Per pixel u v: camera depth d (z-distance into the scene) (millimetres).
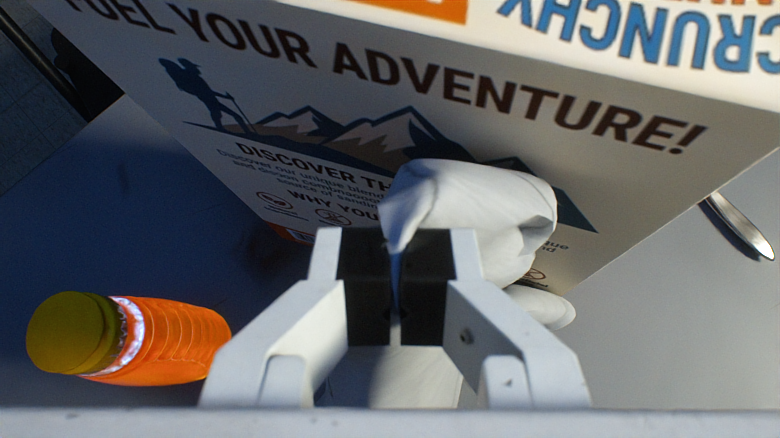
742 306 381
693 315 382
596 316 386
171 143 455
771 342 372
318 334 90
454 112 142
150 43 159
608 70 107
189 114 209
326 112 167
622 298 389
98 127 465
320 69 142
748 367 369
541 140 142
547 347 79
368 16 115
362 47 126
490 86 125
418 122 154
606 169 146
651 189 149
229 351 78
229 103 185
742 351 372
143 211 438
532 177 149
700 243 396
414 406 190
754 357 370
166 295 416
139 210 439
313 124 180
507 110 132
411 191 109
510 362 77
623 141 129
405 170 138
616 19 110
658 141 125
